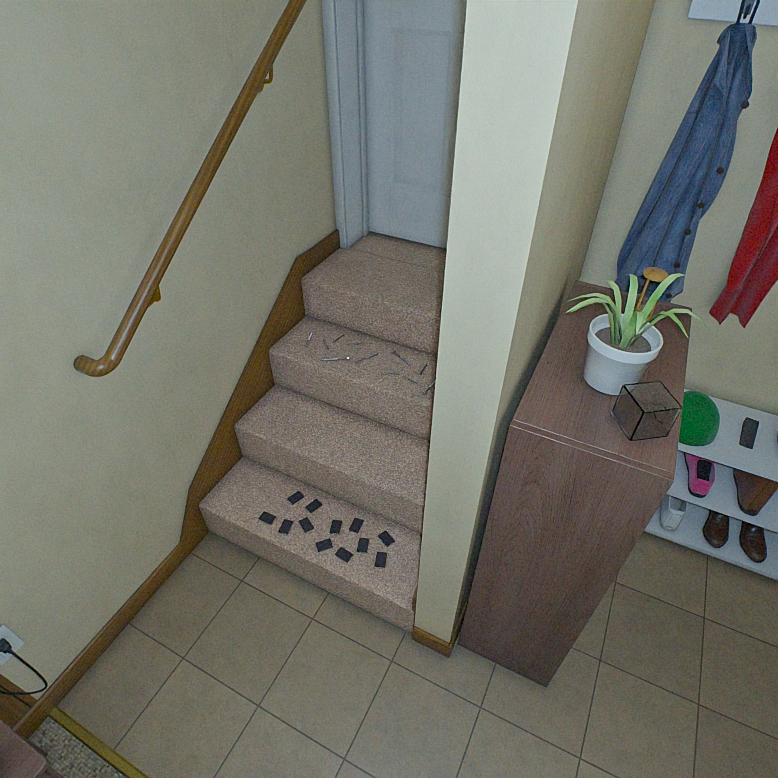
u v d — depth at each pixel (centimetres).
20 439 119.2
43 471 127.4
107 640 165.8
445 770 142.8
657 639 170.0
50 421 125.0
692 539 193.3
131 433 150.3
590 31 63.3
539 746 147.2
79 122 108.9
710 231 156.2
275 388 209.2
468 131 65.3
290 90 166.0
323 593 181.9
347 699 156.4
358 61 186.5
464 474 107.3
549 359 113.8
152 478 164.2
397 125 198.8
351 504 188.9
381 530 180.8
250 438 193.5
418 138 197.7
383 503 178.3
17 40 93.4
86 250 119.8
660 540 198.2
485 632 154.8
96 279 124.6
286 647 167.9
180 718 151.9
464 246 75.5
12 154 99.1
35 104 99.9
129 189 125.0
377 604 168.7
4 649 127.3
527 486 106.8
